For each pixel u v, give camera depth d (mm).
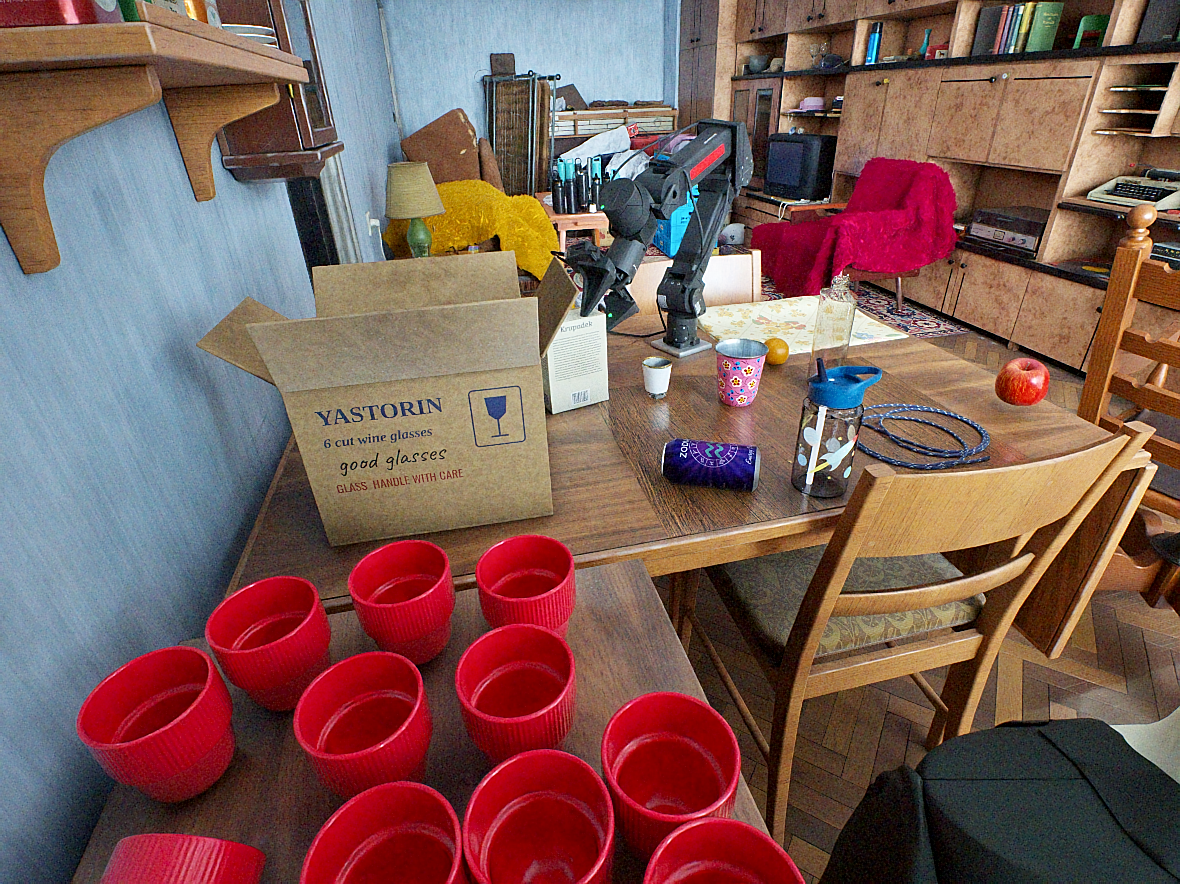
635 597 573
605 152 5987
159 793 389
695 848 318
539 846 372
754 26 4957
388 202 2516
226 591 713
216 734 398
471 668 418
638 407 989
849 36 4432
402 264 784
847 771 1204
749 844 309
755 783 1191
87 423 500
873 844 424
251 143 900
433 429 655
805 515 724
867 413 943
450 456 675
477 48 5983
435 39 5867
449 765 433
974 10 3061
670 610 1423
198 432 702
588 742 445
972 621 976
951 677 1129
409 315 552
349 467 657
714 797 372
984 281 3149
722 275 1536
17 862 363
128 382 570
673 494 771
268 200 1113
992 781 378
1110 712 1288
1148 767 347
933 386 1021
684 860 321
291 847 386
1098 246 2870
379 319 549
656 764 400
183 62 409
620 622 547
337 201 2032
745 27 5097
